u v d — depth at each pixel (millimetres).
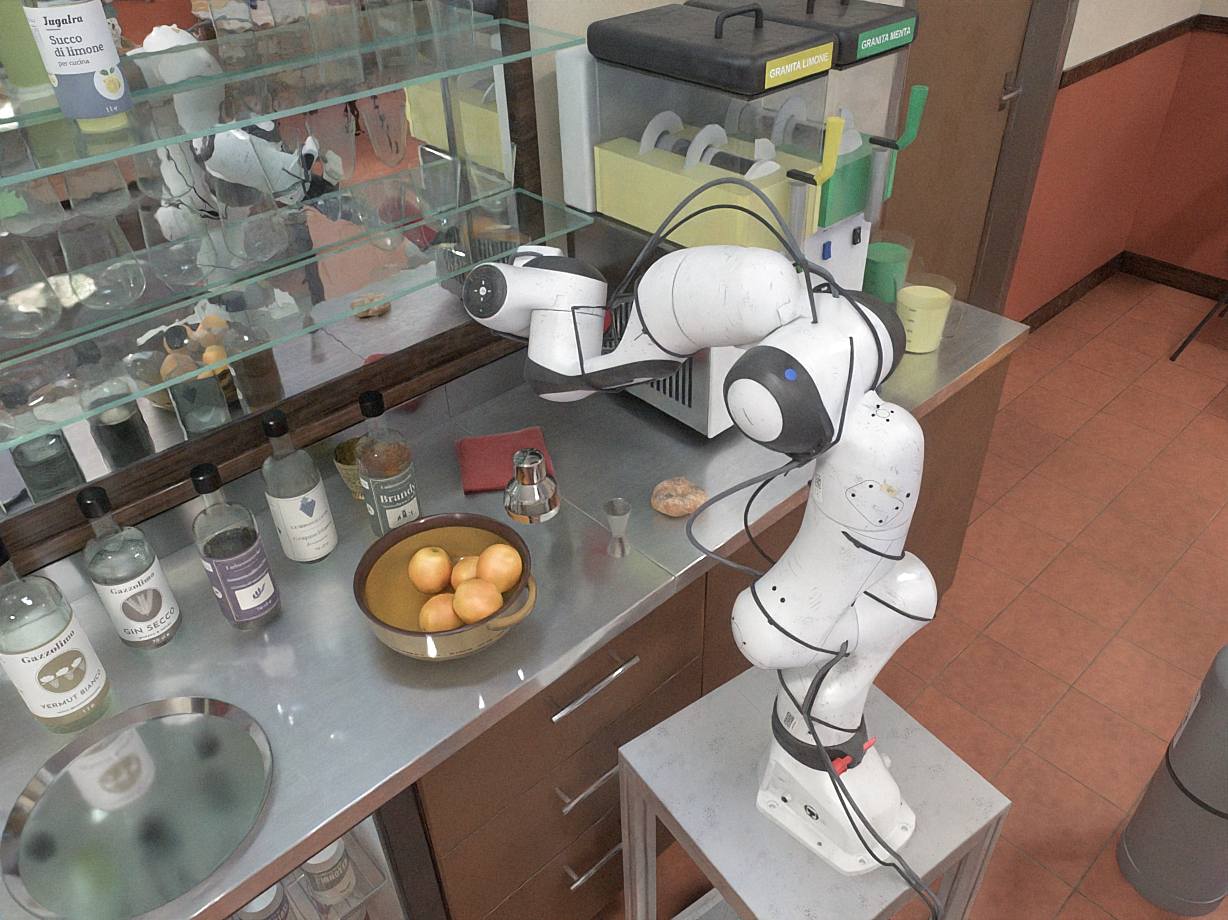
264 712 1241
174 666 1309
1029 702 2317
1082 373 3530
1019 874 1963
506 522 1540
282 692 1267
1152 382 3468
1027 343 3719
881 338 942
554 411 1801
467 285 1191
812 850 1228
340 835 1197
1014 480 3023
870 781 1213
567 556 1470
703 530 1512
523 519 1332
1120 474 3034
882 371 951
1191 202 3880
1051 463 3090
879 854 1214
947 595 2618
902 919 1894
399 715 1231
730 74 1297
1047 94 2987
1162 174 3916
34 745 1207
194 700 1239
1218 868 1784
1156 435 3201
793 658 1069
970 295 3482
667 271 1004
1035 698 2326
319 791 1142
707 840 1245
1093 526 2835
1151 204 3997
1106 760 2179
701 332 986
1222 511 2876
